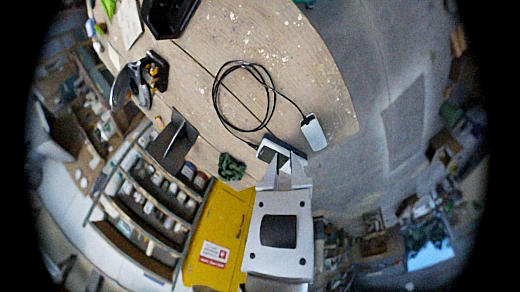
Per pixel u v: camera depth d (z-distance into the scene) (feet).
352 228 13.164
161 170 3.199
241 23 0.377
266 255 0.262
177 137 0.907
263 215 0.361
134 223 1.792
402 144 2.518
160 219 2.847
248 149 0.939
